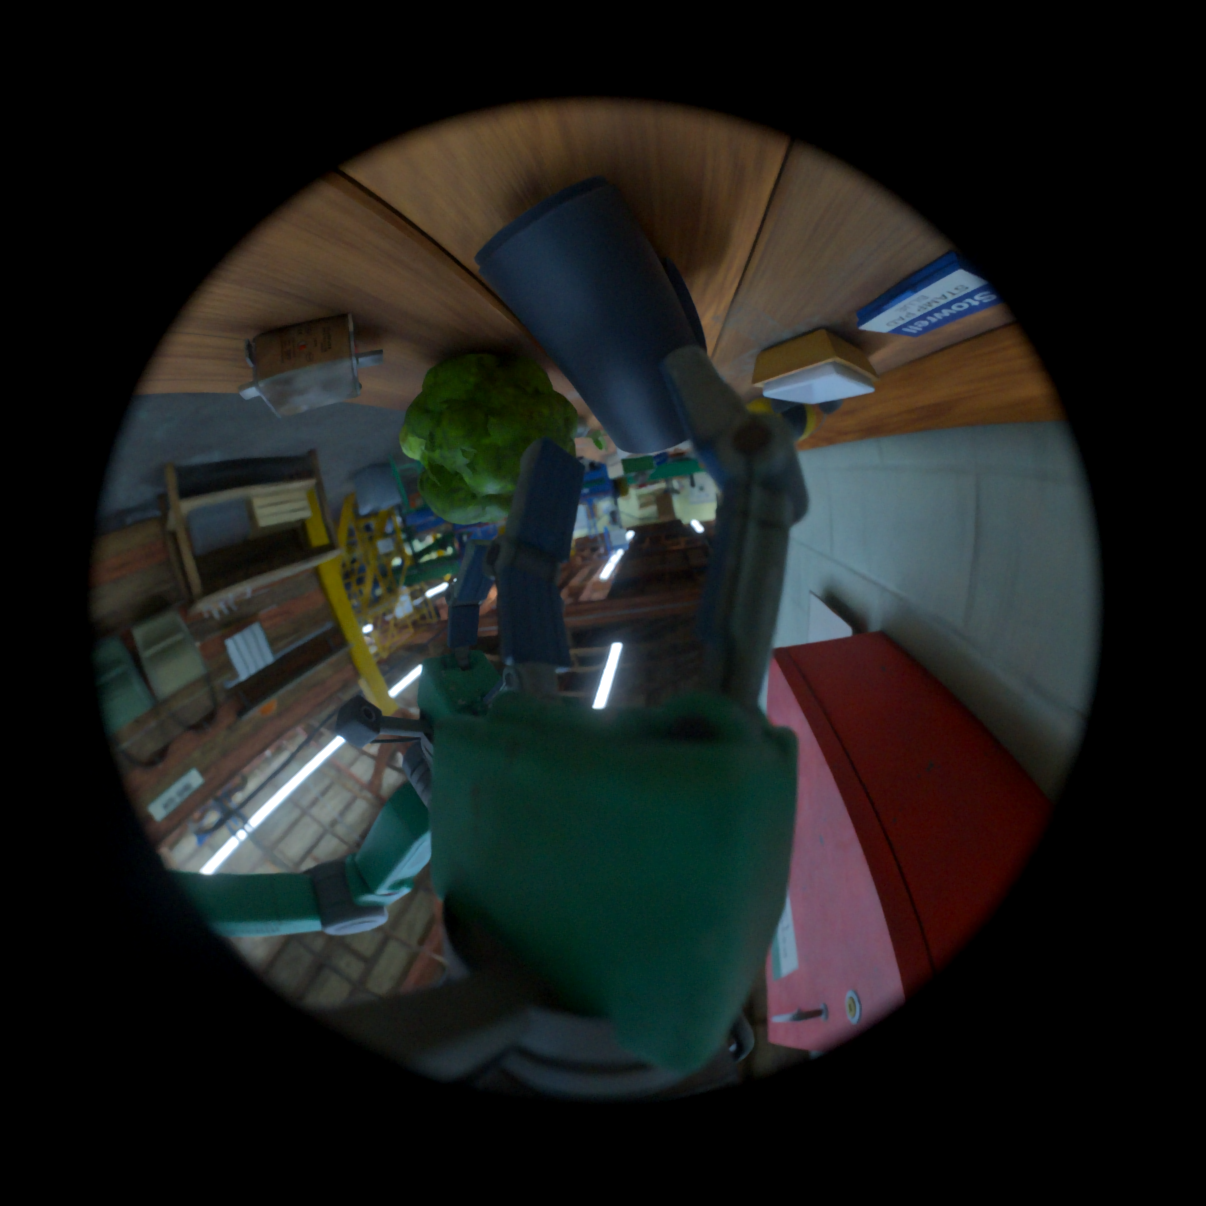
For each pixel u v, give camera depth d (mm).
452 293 105
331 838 3222
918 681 297
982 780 143
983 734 180
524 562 98
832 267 94
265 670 1615
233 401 720
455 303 114
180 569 1004
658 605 5484
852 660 392
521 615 86
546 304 74
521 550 98
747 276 121
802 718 338
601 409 117
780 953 276
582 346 88
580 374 102
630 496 11822
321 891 220
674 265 112
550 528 102
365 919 223
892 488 345
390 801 241
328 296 70
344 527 3622
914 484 293
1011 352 75
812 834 271
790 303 145
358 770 4589
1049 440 78
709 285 132
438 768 61
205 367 56
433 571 5849
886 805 185
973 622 218
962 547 226
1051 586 106
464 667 214
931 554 286
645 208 70
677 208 70
